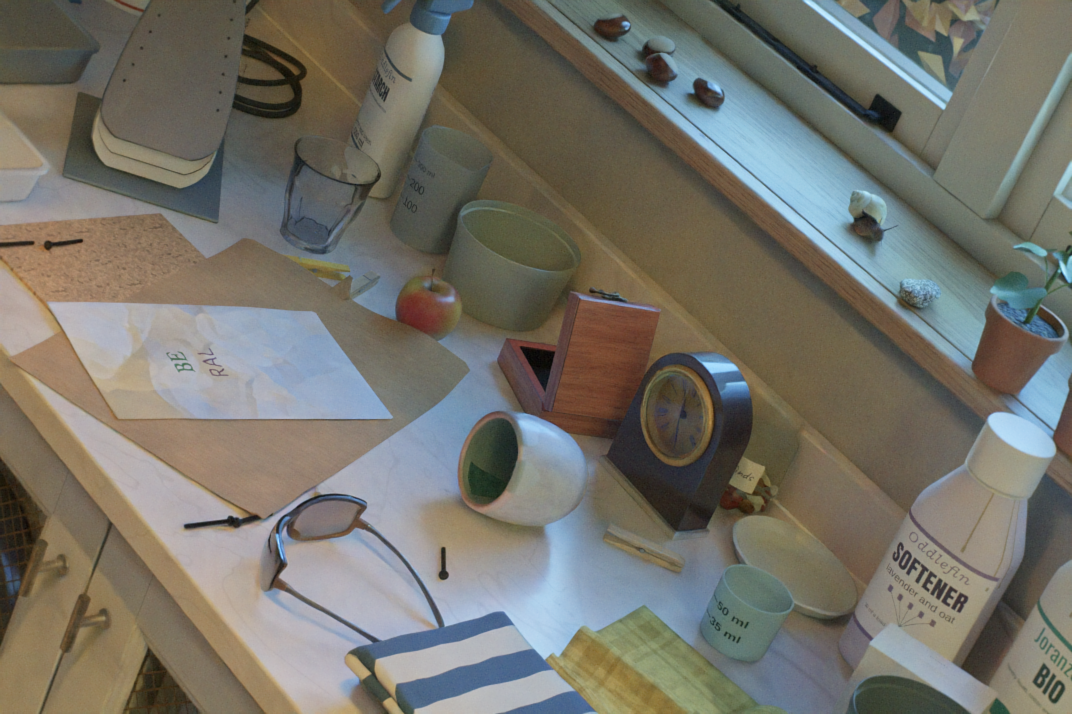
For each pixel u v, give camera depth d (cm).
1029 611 220.3
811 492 233.9
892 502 229.0
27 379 207.4
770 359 239.7
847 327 232.9
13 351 209.8
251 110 263.6
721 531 228.7
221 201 245.5
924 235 243.0
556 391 228.5
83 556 207.4
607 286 251.0
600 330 228.7
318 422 218.2
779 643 216.6
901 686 195.1
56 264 223.4
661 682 204.5
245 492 204.8
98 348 214.4
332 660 190.9
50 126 245.2
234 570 195.8
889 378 229.8
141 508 198.0
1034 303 213.9
